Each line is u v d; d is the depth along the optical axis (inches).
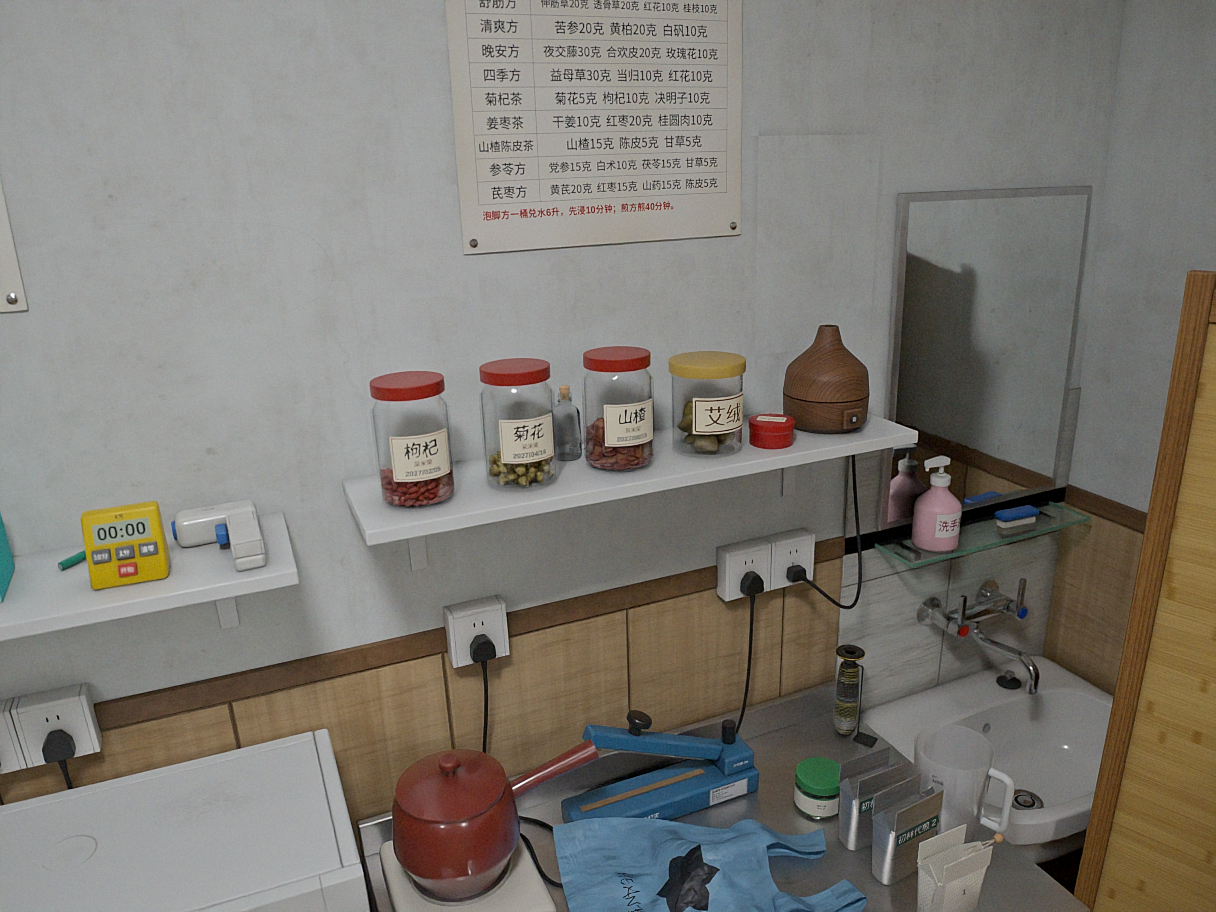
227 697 47.52
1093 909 54.08
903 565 65.15
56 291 39.21
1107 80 60.35
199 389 42.86
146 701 45.80
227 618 46.38
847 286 56.40
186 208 40.40
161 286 40.91
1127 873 51.90
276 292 43.03
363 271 44.39
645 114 47.71
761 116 50.66
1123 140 61.05
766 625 61.56
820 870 51.09
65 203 38.39
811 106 51.75
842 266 55.82
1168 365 60.78
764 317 54.58
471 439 49.23
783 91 50.76
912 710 67.53
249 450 44.63
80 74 37.23
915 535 62.26
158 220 40.08
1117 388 64.79
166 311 41.29
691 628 58.98
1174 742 48.16
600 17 45.27
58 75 36.91
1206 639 45.73
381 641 50.40
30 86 36.61
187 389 42.64
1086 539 69.20
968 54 55.12
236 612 46.48
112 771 46.19
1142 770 49.85
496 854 45.78
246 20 39.18
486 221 45.96
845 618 64.30
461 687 53.27
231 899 36.57
